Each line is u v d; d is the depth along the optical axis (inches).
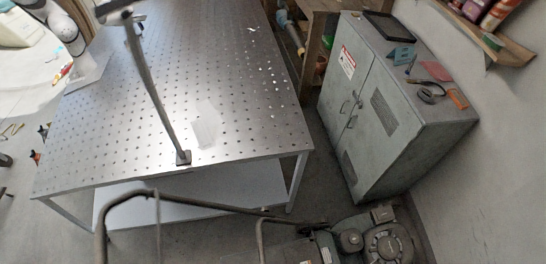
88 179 31.03
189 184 55.34
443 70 41.49
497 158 33.86
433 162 50.71
